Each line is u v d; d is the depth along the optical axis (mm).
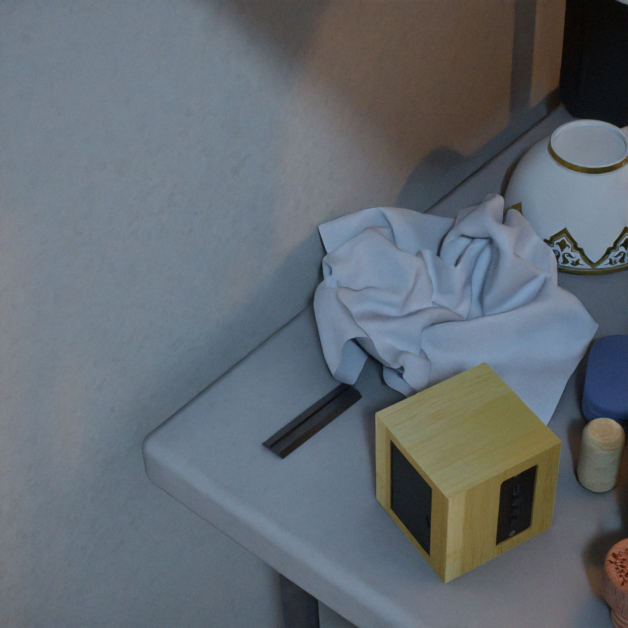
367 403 774
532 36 953
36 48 618
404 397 776
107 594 847
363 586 687
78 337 725
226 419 770
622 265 840
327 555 700
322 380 789
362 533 709
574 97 948
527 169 849
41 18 613
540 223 837
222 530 749
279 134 782
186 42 691
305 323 823
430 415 679
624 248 833
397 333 778
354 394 775
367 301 793
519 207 849
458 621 668
